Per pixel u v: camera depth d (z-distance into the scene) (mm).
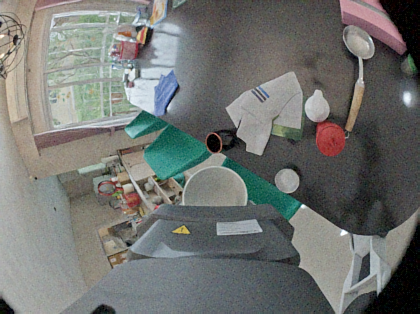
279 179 368
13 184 767
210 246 53
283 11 197
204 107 570
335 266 448
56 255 1098
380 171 100
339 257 451
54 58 1025
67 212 2611
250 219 75
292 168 334
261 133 388
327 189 245
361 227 127
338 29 103
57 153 1624
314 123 259
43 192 1662
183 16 502
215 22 391
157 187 1707
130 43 949
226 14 342
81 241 2237
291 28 211
